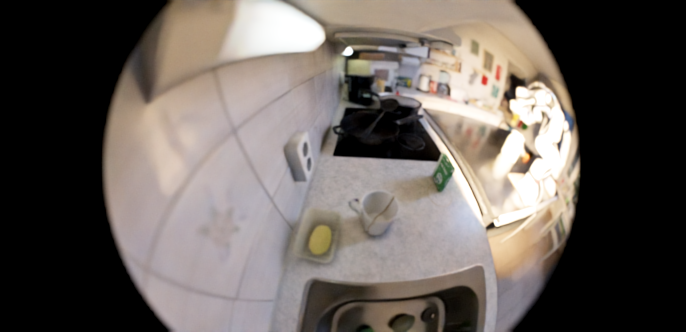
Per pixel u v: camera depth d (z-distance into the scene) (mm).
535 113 388
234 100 150
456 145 800
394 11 135
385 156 583
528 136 1387
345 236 354
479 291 155
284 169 320
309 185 490
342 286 253
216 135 131
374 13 160
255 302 156
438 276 235
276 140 277
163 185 61
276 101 258
